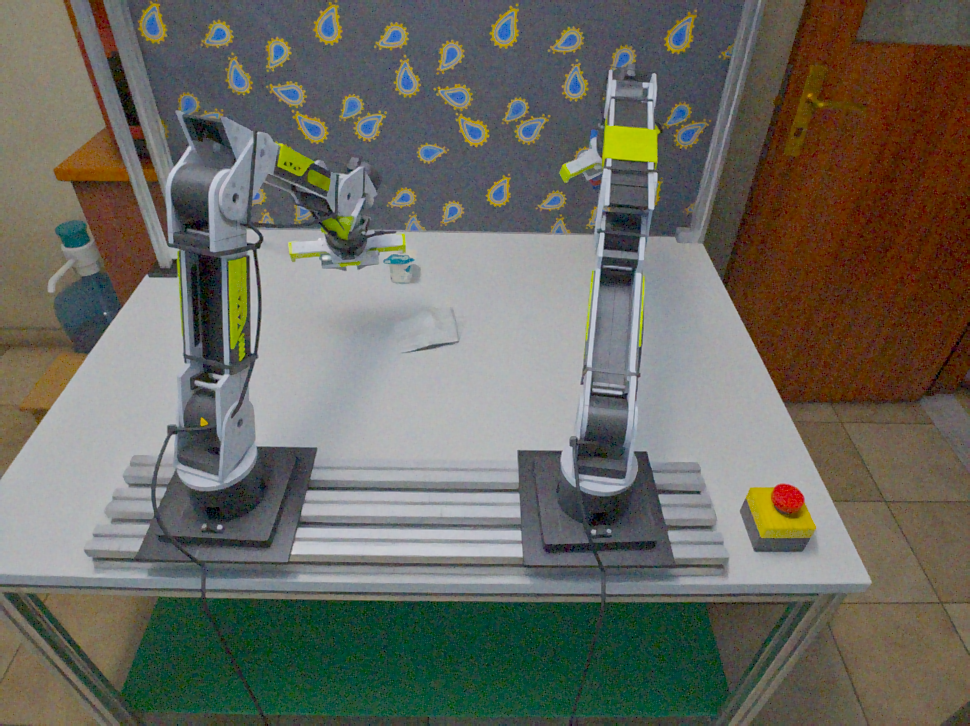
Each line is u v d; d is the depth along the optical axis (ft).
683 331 3.986
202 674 4.071
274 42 3.975
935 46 4.796
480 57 4.046
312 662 4.156
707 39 3.978
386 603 4.488
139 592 2.753
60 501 2.892
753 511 2.794
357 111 4.261
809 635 3.043
